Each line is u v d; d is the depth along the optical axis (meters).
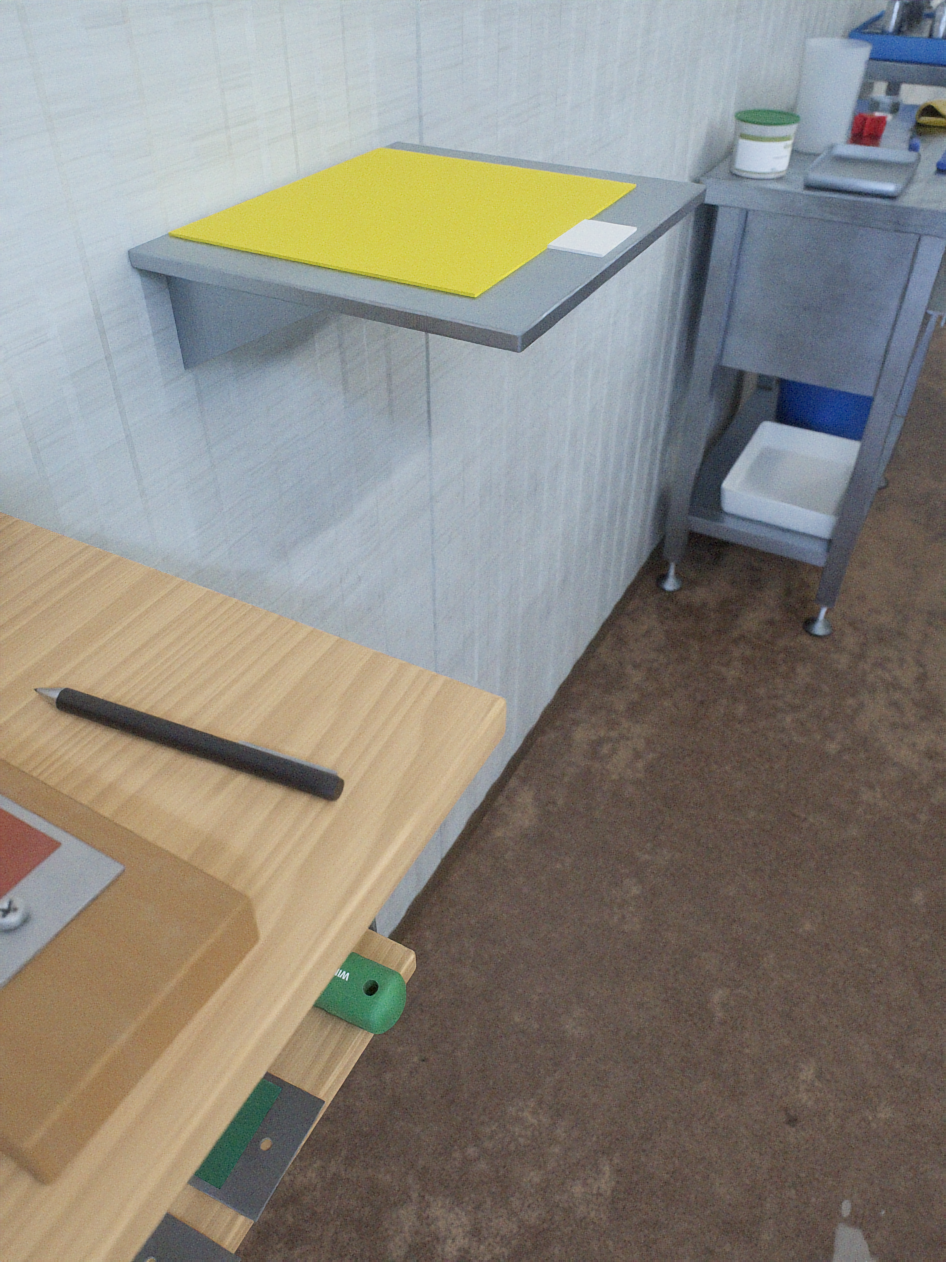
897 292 1.612
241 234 0.615
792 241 1.645
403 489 1.020
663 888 1.526
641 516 1.981
